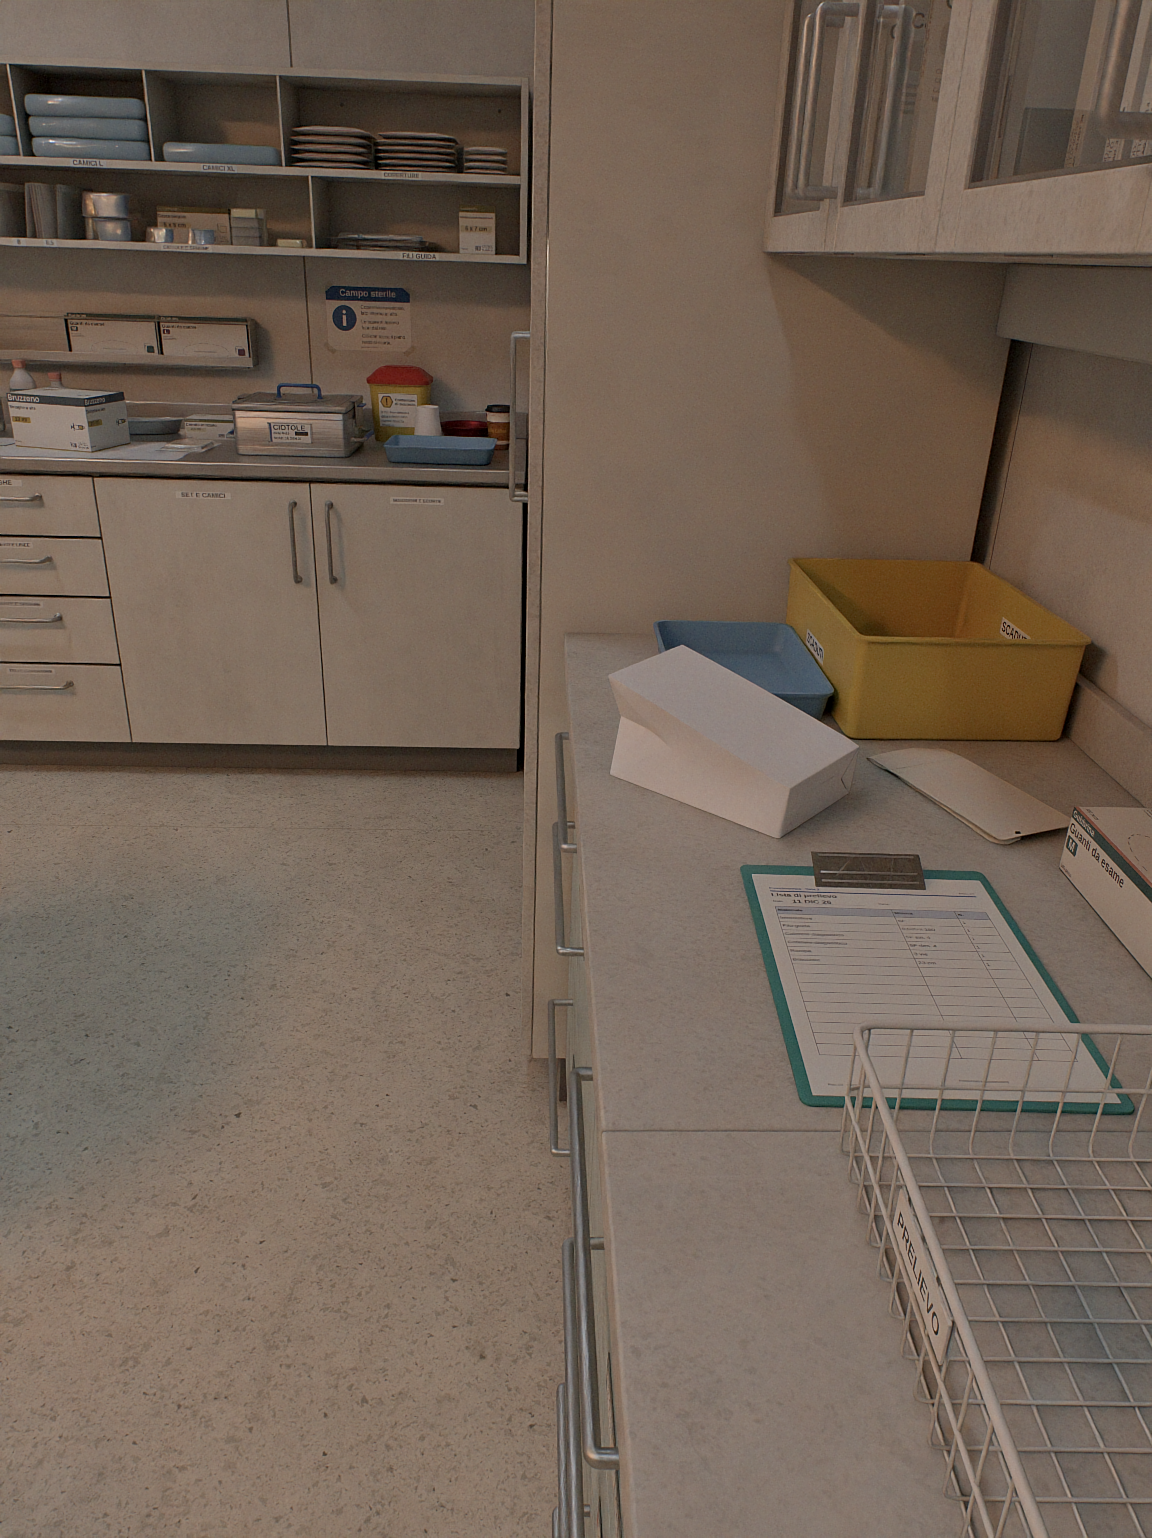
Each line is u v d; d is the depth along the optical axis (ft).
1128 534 4.164
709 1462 1.732
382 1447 4.776
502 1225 5.884
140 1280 5.500
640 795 3.859
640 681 3.870
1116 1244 2.146
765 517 5.288
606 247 4.772
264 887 8.882
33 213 9.471
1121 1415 1.825
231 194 10.084
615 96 4.537
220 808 10.091
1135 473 4.122
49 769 10.707
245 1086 6.786
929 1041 2.668
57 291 10.410
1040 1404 1.826
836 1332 1.949
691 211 4.724
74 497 9.455
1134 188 1.814
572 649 5.254
